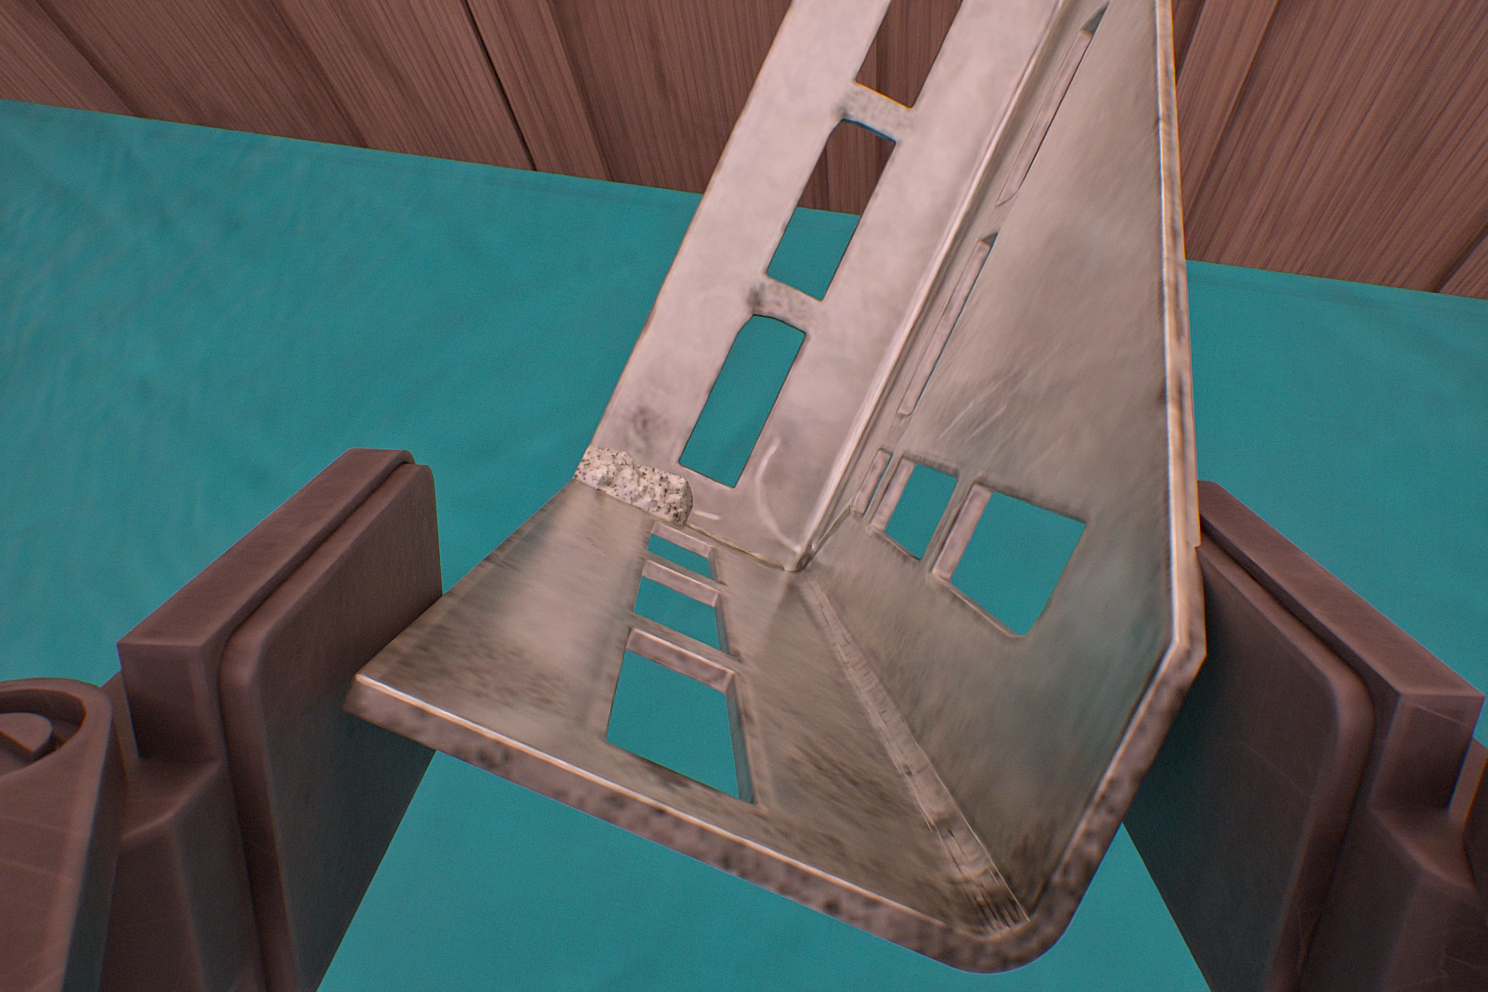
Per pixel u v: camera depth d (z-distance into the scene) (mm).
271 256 571
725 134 859
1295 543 426
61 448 530
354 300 550
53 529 508
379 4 817
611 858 404
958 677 111
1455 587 410
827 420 219
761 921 387
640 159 913
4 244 602
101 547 499
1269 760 69
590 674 95
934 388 179
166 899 58
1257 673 71
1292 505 434
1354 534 425
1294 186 768
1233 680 74
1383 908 60
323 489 83
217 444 518
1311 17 643
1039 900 76
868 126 214
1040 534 442
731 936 386
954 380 168
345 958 400
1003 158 209
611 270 537
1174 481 86
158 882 57
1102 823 76
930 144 214
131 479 515
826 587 191
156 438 525
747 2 732
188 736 61
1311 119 711
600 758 77
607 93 848
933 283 216
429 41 841
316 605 70
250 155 610
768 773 91
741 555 214
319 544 75
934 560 136
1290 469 441
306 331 544
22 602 491
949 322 199
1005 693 98
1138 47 151
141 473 516
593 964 388
